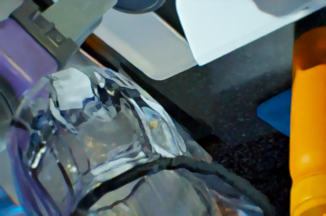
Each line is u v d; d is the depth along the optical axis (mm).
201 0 701
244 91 879
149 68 852
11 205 702
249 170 1016
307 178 662
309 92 714
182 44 815
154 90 942
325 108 694
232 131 947
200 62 714
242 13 676
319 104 699
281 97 864
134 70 872
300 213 653
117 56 856
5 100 499
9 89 500
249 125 932
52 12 545
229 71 853
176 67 844
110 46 843
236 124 934
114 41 821
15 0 781
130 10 636
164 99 952
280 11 653
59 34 538
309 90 715
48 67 499
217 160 1006
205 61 710
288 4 647
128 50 832
